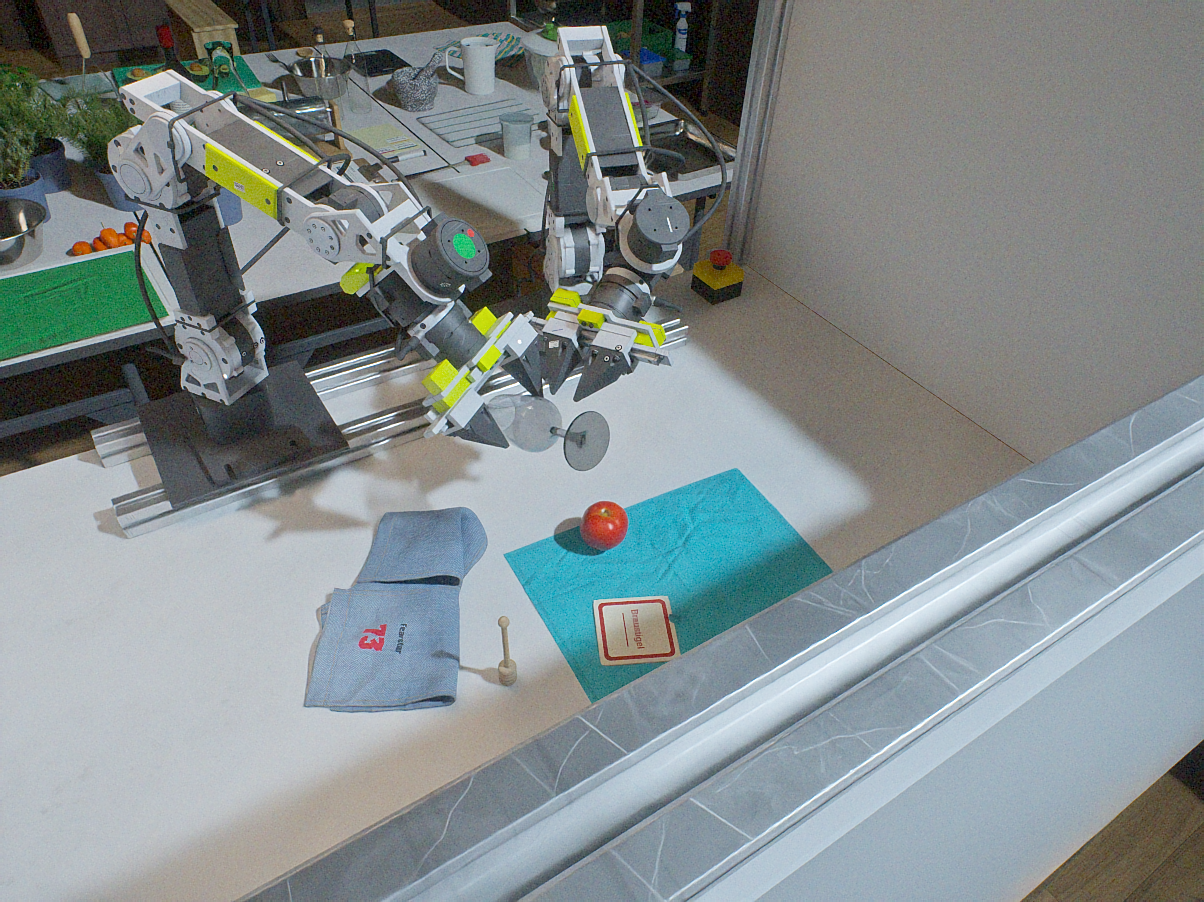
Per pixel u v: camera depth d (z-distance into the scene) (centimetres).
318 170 86.2
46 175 208.5
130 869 77.8
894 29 121.5
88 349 166.5
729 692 17.1
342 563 105.5
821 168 141.8
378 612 99.3
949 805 20.1
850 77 130.7
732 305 155.1
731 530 112.6
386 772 85.6
